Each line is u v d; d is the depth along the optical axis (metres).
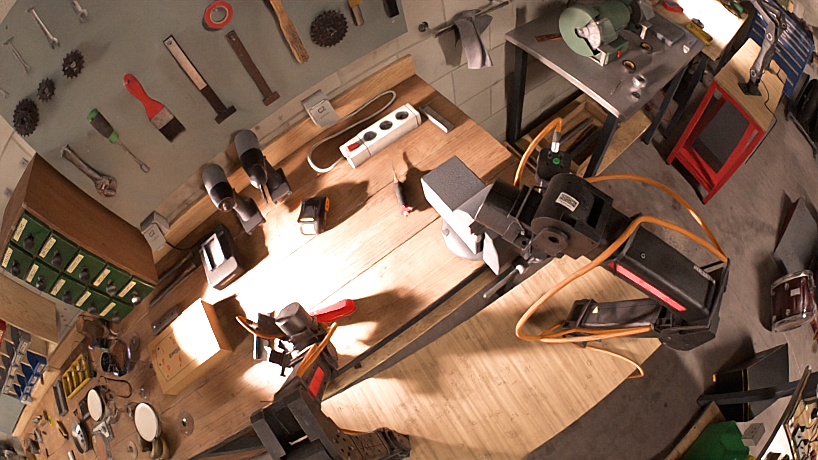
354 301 0.815
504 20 1.164
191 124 0.750
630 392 1.299
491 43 1.227
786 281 1.036
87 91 0.487
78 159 0.540
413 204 0.899
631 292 0.712
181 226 0.958
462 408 0.681
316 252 0.888
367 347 0.762
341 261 0.865
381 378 0.739
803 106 1.414
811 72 1.202
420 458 0.644
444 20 1.022
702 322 0.297
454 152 0.947
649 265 0.311
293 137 1.012
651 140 1.845
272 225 0.950
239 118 0.835
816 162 1.407
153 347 0.780
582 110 1.797
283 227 0.940
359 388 0.736
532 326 0.731
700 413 1.129
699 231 1.541
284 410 0.376
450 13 1.011
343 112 1.061
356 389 0.736
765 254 1.351
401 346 1.425
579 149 1.688
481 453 0.628
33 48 0.299
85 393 0.801
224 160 0.930
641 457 1.131
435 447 0.651
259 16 0.662
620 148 1.662
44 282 0.485
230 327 0.836
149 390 0.784
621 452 1.176
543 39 1.168
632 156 1.823
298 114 0.985
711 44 1.158
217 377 0.779
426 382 0.720
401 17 0.895
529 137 1.784
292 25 0.696
